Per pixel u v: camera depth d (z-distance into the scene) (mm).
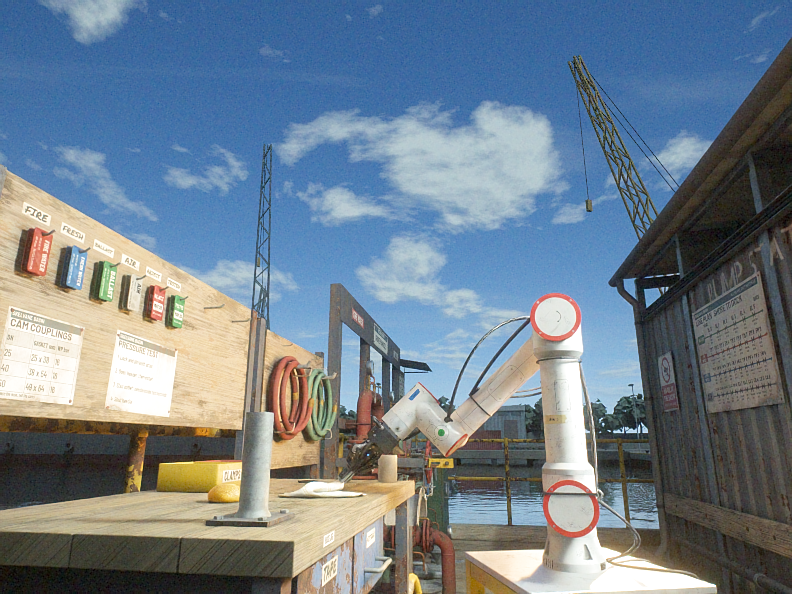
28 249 1042
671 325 4267
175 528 791
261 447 879
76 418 1164
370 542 1193
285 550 694
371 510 1155
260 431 885
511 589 1160
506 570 1254
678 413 4206
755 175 2897
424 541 3423
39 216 1087
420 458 3015
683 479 4186
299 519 890
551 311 1277
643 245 4268
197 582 750
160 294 1444
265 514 858
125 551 728
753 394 3001
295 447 2505
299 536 727
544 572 1236
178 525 820
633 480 5763
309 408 2450
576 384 1247
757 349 2937
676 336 4185
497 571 1244
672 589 1109
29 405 1045
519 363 1424
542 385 1278
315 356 2860
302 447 2600
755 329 2950
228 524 813
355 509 1030
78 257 1154
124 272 1341
